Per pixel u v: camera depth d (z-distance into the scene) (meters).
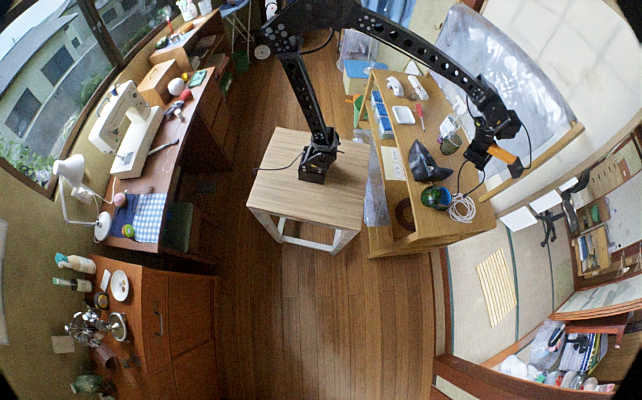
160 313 0.593
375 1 1.058
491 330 1.037
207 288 1.099
